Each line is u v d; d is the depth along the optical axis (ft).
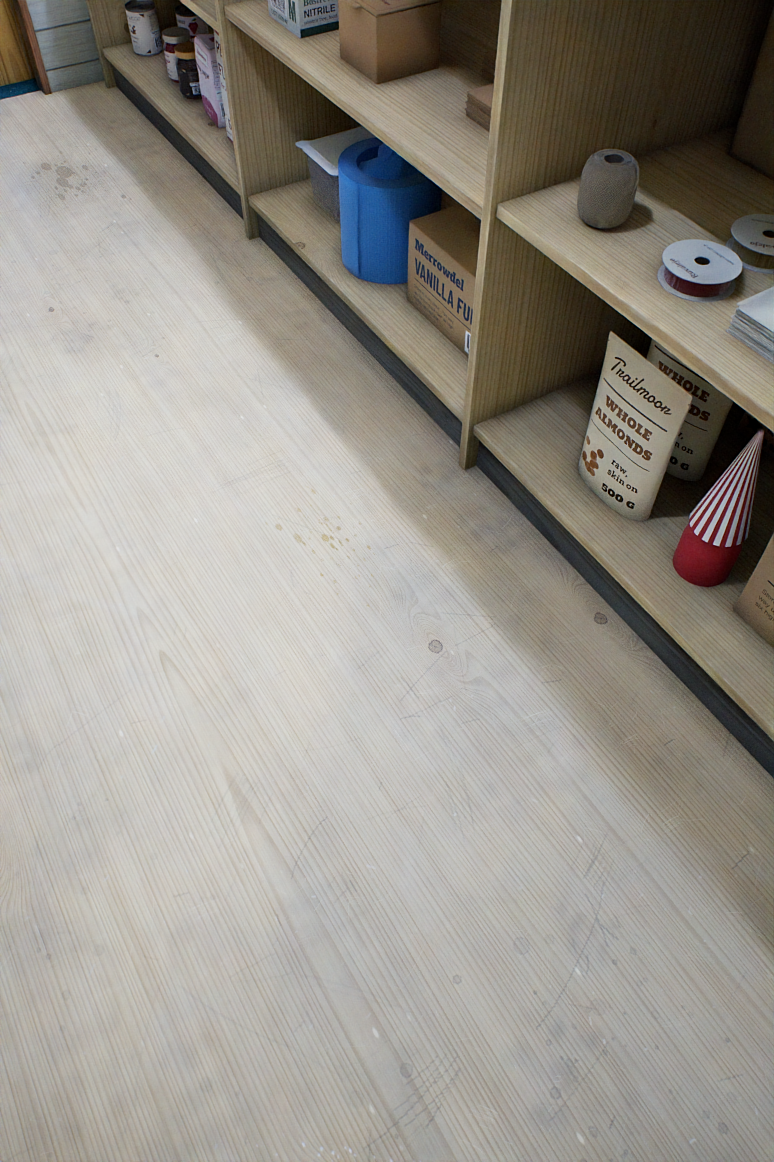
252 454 5.038
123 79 7.697
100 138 7.358
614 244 3.546
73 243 6.379
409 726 3.963
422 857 3.593
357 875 3.547
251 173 6.065
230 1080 3.099
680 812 3.716
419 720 3.982
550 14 3.245
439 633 4.277
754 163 3.906
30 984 3.291
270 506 4.790
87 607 4.367
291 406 5.293
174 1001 3.256
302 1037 3.184
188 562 4.546
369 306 5.375
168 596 4.410
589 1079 3.104
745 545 4.204
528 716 3.996
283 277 6.122
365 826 3.674
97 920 3.435
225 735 3.933
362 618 4.330
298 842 3.631
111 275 6.132
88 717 3.987
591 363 4.904
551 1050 3.160
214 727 3.957
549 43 3.329
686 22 3.608
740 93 4.061
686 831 3.664
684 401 3.722
